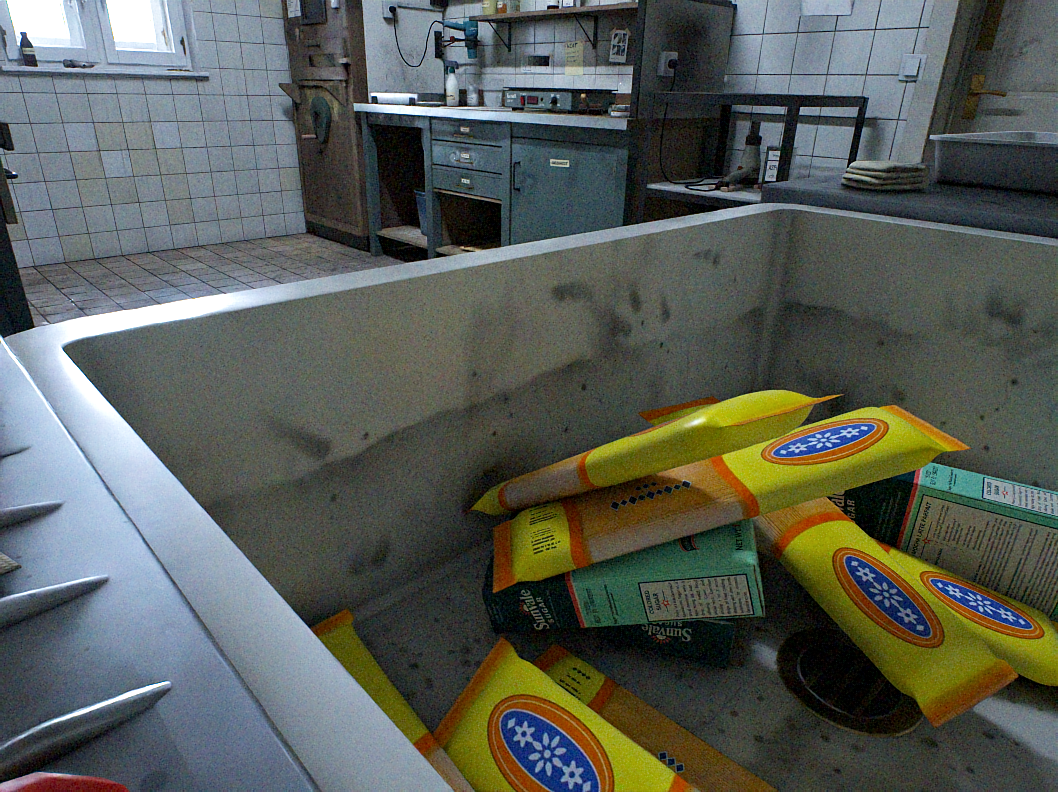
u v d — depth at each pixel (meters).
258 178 4.685
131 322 0.348
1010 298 0.625
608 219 2.936
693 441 0.332
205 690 0.129
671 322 0.667
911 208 0.710
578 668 0.427
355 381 0.439
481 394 0.519
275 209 4.830
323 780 0.121
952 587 0.484
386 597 0.513
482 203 4.071
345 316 0.420
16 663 0.134
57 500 0.186
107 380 0.339
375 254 4.380
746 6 2.893
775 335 0.803
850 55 2.653
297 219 4.962
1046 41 2.352
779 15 2.805
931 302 0.673
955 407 0.681
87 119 3.930
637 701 0.408
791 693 0.443
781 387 0.814
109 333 0.334
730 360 0.772
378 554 0.496
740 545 0.410
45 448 0.212
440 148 3.636
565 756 0.349
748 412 0.327
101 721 0.120
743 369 0.800
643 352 0.650
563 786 0.341
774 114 2.929
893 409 0.471
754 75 2.945
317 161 4.596
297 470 0.429
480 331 0.499
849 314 0.734
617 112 2.787
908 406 0.714
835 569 0.448
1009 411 0.648
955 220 0.684
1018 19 2.398
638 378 0.657
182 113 4.249
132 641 0.140
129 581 0.156
